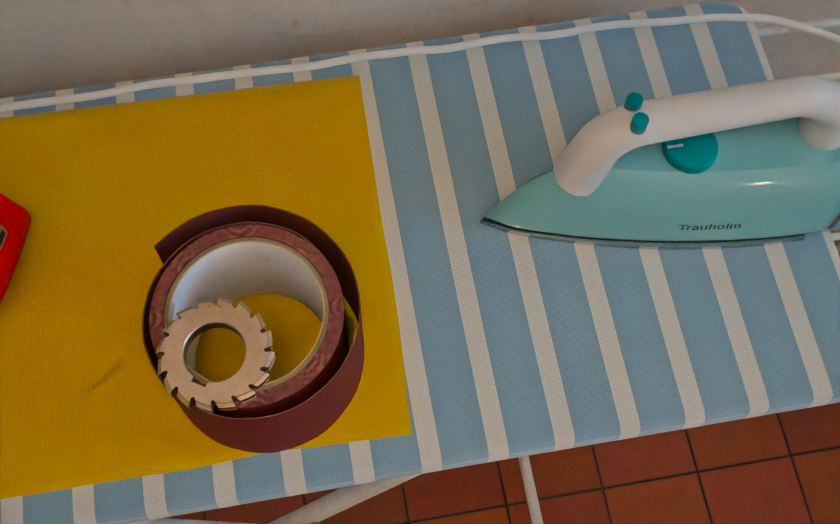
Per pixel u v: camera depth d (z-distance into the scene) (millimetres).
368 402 785
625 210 800
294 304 816
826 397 797
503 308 818
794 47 1140
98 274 823
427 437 776
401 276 827
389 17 968
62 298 814
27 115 880
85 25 905
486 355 802
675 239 829
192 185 856
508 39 913
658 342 808
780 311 820
